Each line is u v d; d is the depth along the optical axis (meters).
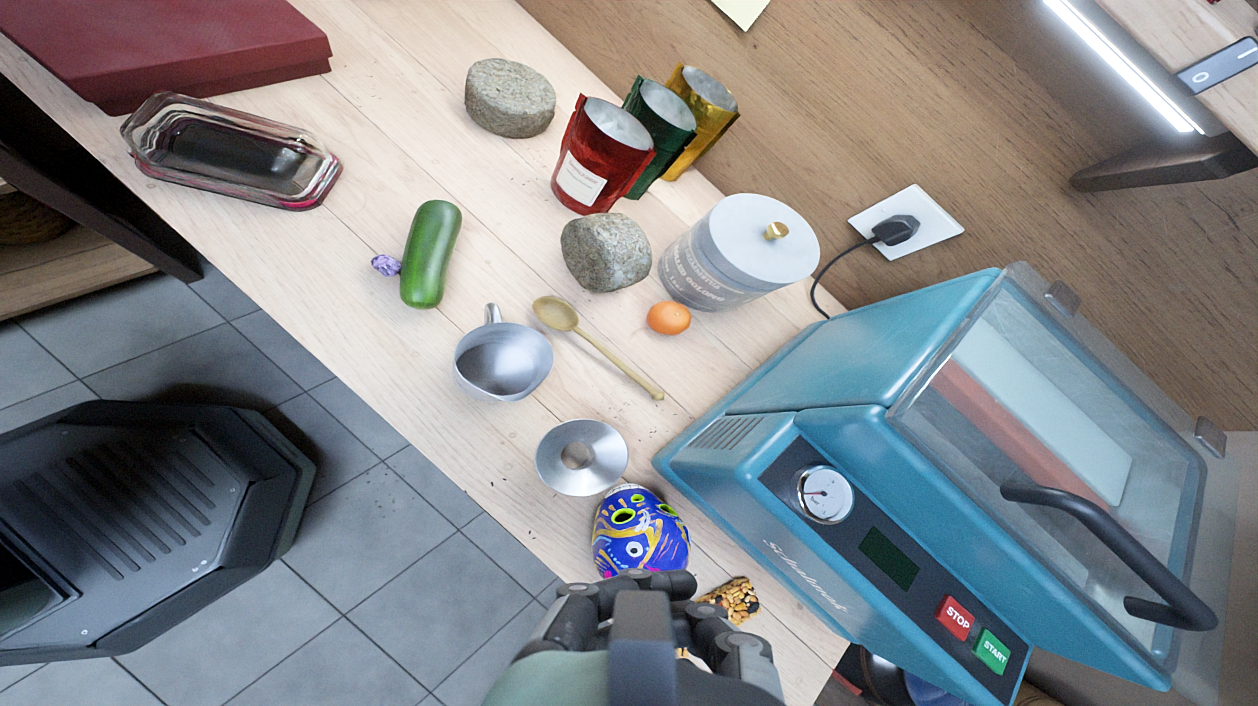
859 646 0.959
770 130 0.531
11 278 0.877
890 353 0.342
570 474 0.405
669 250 0.532
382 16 0.549
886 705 0.929
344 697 0.920
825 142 0.500
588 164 0.455
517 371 0.444
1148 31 0.221
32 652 0.645
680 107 0.471
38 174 0.656
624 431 0.465
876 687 0.923
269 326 1.114
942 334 0.328
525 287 0.485
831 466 0.331
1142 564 0.231
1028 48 0.347
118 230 0.826
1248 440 0.459
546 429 0.438
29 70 0.393
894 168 0.472
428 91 0.533
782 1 0.430
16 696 0.776
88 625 0.670
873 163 0.483
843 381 0.344
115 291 1.030
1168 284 0.395
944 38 0.375
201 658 0.870
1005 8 0.340
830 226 0.571
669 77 0.568
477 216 0.496
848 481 0.320
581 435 0.421
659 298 0.543
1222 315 0.386
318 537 0.999
